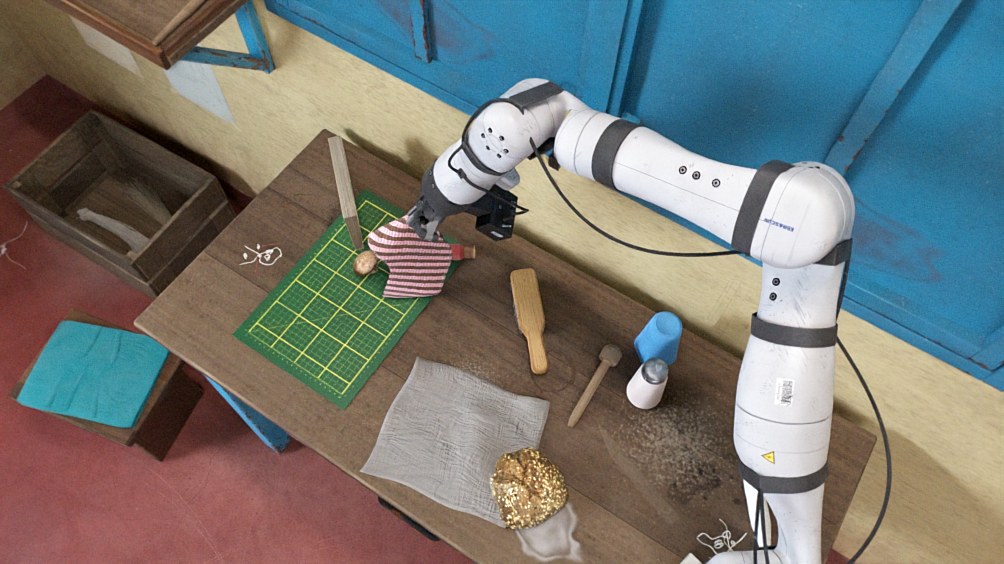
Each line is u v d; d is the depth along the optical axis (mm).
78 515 1858
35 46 2262
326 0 1260
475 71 1179
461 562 1820
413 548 1834
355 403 1236
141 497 1881
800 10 789
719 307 1260
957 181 839
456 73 1203
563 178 1231
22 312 2118
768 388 737
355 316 1308
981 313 967
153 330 1292
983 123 770
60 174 2167
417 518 1151
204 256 1363
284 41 1404
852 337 1122
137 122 2263
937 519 1383
